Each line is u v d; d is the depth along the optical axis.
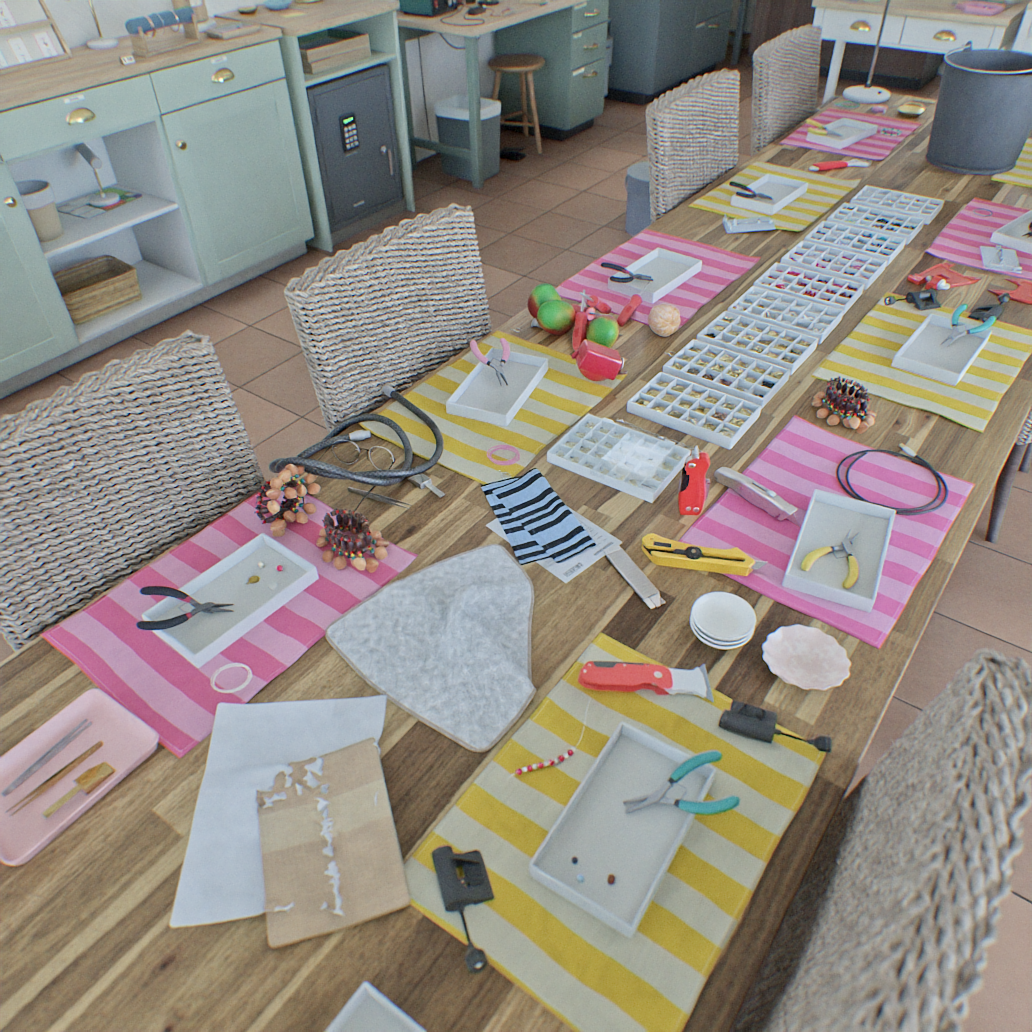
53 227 2.979
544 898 0.880
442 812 0.957
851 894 0.816
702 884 0.887
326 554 1.254
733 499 1.356
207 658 1.123
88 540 1.230
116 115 2.894
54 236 2.995
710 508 1.341
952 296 1.866
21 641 1.170
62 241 2.984
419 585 1.206
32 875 0.910
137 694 1.087
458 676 1.080
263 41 3.236
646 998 0.806
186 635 1.157
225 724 1.048
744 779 0.979
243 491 1.420
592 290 1.919
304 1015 0.802
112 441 1.224
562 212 4.194
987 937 0.606
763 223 2.161
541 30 4.671
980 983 0.585
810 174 2.441
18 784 0.987
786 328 1.746
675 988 0.811
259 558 1.269
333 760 1.001
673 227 2.180
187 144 3.155
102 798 0.978
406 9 4.164
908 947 0.606
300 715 1.059
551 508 1.343
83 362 3.186
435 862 0.890
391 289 1.576
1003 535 2.370
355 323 1.522
